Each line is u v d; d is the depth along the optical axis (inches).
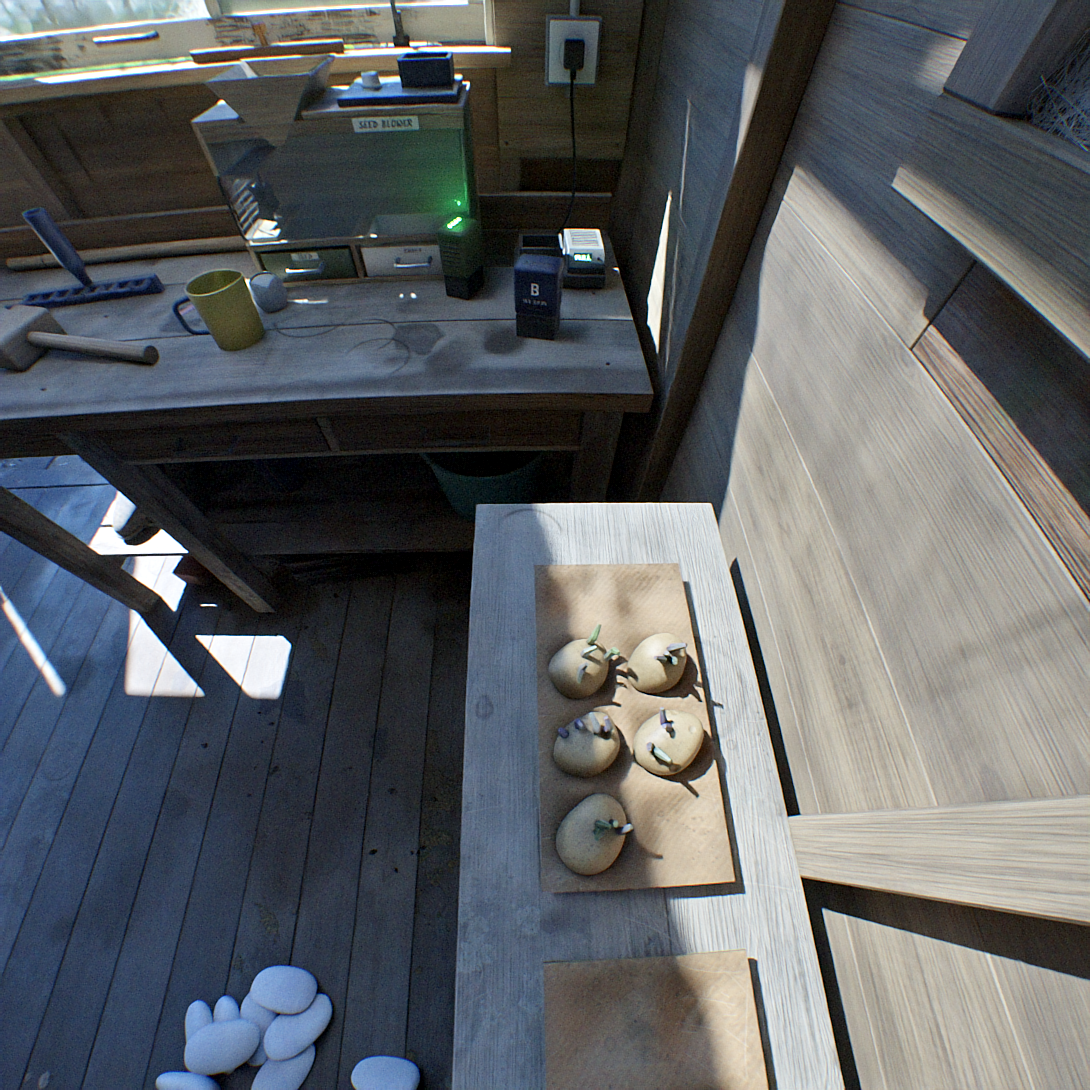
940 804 10.08
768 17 13.00
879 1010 11.47
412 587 57.07
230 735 47.36
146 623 53.97
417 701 49.81
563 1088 9.99
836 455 14.14
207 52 26.66
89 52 27.54
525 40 27.66
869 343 12.33
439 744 47.49
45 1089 31.66
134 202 36.36
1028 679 8.15
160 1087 30.47
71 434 28.91
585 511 20.13
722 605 17.83
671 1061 10.35
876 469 12.37
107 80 26.97
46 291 31.18
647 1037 10.55
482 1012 11.34
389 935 38.48
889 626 11.97
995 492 8.83
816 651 15.40
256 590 50.68
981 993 8.65
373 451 32.46
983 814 7.42
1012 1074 7.83
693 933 12.30
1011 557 8.51
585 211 36.42
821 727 14.98
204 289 27.07
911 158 8.46
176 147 33.25
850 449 13.45
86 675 50.32
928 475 10.57
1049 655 7.76
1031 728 8.05
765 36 13.28
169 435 30.07
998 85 6.56
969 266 9.04
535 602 17.00
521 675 16.38
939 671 10.29
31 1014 34.11
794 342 16.12
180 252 35.62
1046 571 7.82
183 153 33.66
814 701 15.44
